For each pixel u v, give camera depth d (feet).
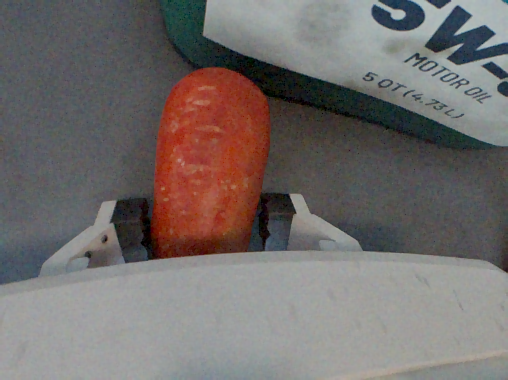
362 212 0.477
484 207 0.594
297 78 0.280
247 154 0.261
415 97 0.306
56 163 0.245
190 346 0.167
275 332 0.190
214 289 0.192
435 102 0.312
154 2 0.209
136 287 0.174
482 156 0.540
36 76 0.187
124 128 0.270
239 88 0.222
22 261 0.266
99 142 0.262
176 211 0.256
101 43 0.206
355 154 0.430
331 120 0.389
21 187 0.233
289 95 0.323
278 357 0.182
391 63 0.238
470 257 0.628
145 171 0.307
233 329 0.182
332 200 0.446
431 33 0.183
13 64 0.168
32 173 0.234
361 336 0.209
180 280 0.187
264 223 0.342
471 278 0.291
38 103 0.203
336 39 0.204
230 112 0.226
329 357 0.193
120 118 0.261
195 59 0.248
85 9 0.177
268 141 0.282
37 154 0.228
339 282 0.229
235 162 0.255
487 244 0.639
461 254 0.613
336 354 0.196
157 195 0.258
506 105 0.283
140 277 0.178
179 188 0.246
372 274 0.245
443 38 0.187
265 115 0.259
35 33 0.164
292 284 0.214
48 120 0.218
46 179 0.246
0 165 0.208
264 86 0.300
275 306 0.200
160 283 0.181
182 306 0.178
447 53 0.208
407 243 0.541
